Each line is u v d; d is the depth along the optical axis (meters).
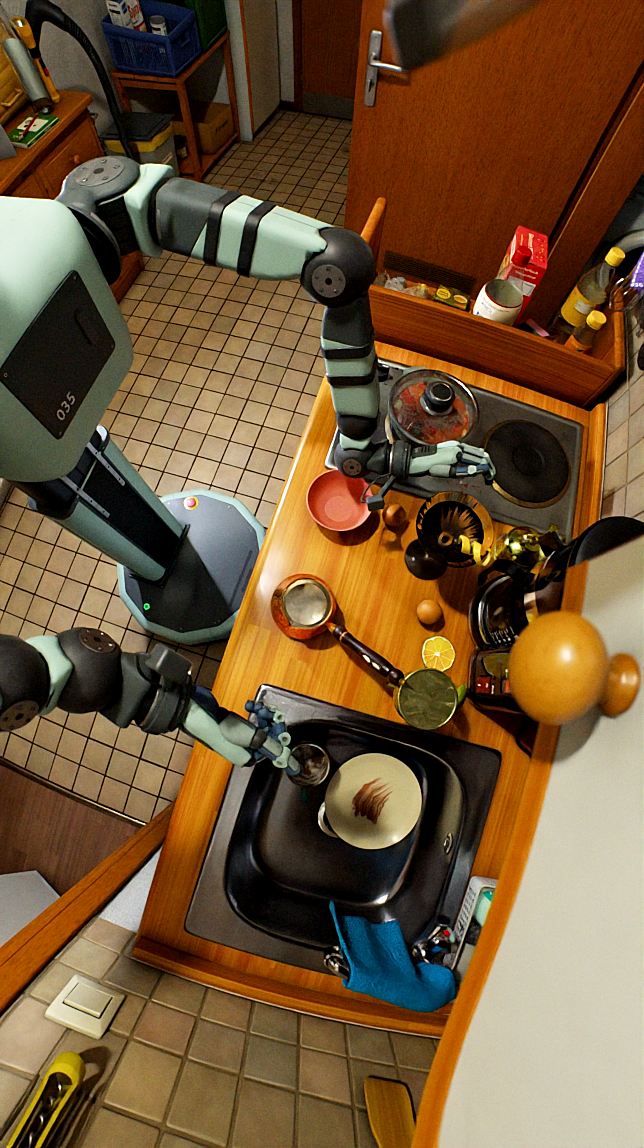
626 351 0.802
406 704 0.585
